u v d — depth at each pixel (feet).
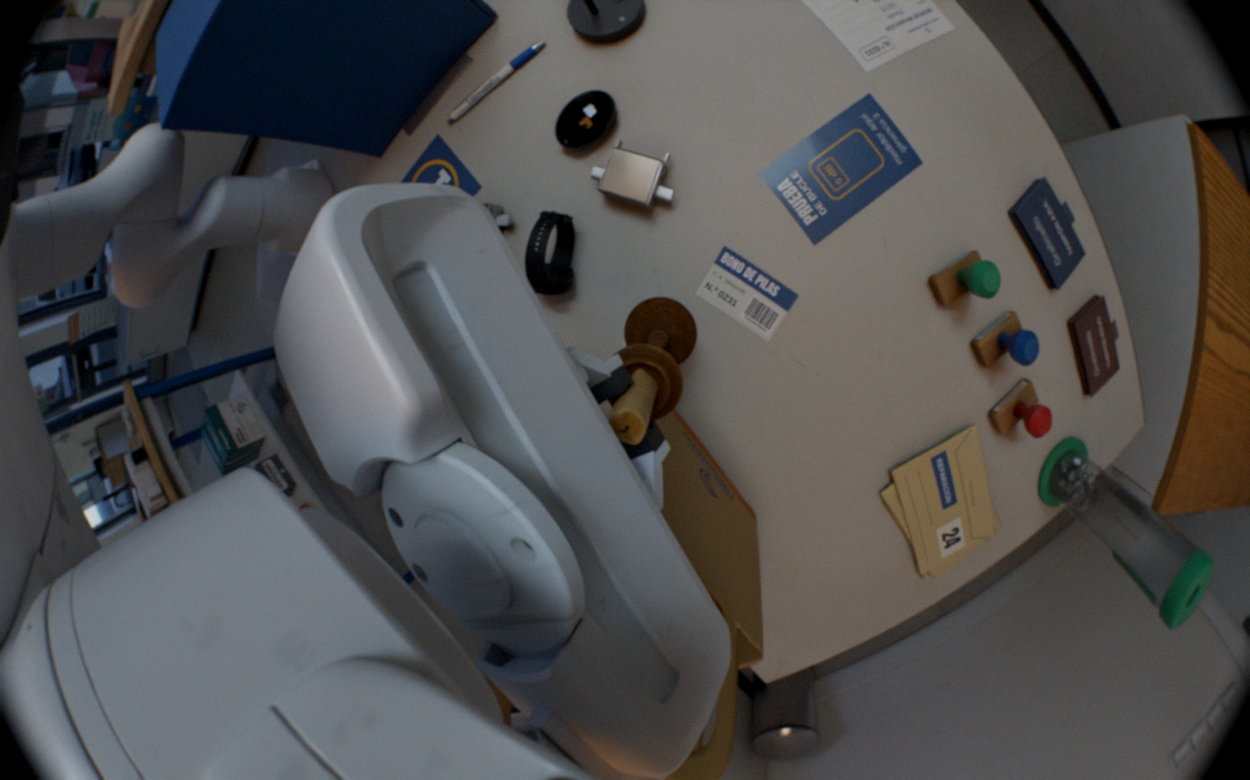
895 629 4.107
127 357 4.325
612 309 1.361
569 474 0.372
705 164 1.152
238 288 5.251
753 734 3.788
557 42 1.115
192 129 0.581
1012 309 1.002
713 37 1.006
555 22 1.090
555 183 1.278
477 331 0.347
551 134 1.228
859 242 1.104
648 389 0.603
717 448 1.412
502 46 1.154
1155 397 0.912
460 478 0.270
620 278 1.324
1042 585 2.965
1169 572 0.408
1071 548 2.871
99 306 3.501
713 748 0.505
